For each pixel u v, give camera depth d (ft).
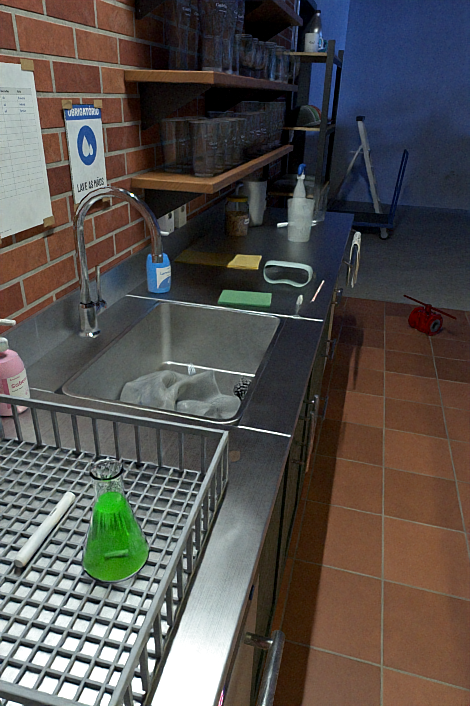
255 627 3.186
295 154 15.344
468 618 5.148
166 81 4.241
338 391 9.057
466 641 4.928
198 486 2.533
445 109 23.183
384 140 24.395
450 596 5.371
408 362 10.140
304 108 9.704
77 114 3.734
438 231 20.437
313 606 5.218
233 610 1.930
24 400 2.631
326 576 5.549
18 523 2.284
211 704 1.630
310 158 17.114
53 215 3.625
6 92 3.006
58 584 2.001
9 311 3.346
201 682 1.690
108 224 4.454
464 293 13.899
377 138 24.436
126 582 2.026
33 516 2.292
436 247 18.189
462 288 14.268
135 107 4.623
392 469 7.189
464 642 4.918
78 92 3.738
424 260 16.661
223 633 1.846
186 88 4.521
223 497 2.469
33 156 3.325
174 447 2.806
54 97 3.477
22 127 3.184
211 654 1.776
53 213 3.657
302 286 5.253
